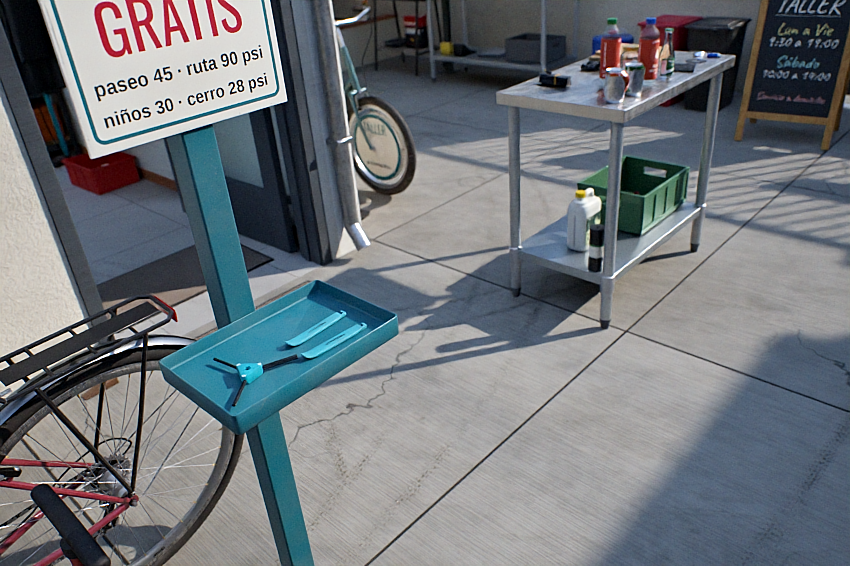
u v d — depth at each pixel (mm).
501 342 2522
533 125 4843
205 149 946
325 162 3017
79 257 2328
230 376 976
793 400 2128
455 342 2545
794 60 3961
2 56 1996
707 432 2033
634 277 2866
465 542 1751
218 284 1031
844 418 2041
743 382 2221
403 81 6344
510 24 6364
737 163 3911
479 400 2241
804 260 2884
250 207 3364
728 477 1875
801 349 2350
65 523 1054
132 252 3465
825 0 3805
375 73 6738
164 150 4105
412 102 5652
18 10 3683
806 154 3953
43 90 3971
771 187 3577
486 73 6375
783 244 3021
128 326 1374
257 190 3258
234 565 1743
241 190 3352
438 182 4003
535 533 1760
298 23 2713
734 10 5003
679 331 2498
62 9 762
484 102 5482
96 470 1541
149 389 2431
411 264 3121
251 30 939
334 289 1138
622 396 2205
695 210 2881
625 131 4570
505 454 2016
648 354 2391
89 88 806
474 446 2055
